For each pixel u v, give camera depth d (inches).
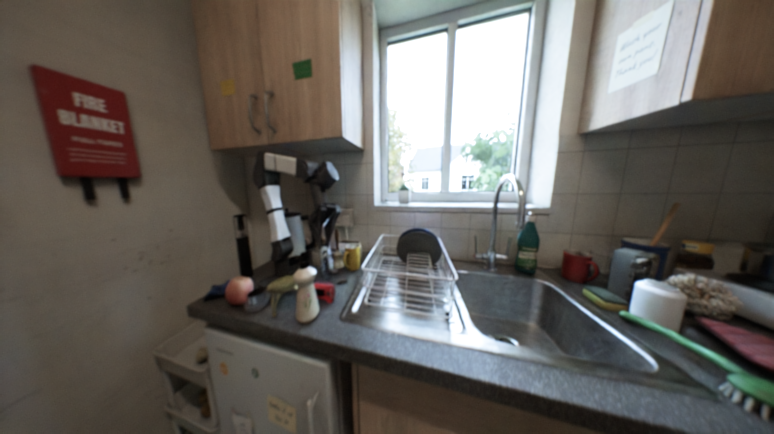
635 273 21.32
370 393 19.01
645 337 17.33
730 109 19.22
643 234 27.64
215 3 29.66
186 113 35.79
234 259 46.02
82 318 24.90
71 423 24.24
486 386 13.83
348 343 17.37
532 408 13.10
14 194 20.51
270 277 29.28
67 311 23.81
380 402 18.81
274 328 19.48
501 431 15.59
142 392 30.63
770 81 15.34
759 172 23.62
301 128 28.48
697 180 25.27
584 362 14.98
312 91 27.08
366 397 19.24
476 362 15.28
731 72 15.85
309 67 26.65
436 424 17.30
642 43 20.32
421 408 17.52
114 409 27.76
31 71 20.88
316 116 27.47
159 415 32.77
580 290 24.90
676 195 26.05
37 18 21.56
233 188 45.41
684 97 17.13
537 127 33.90
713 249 23.76
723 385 12.82
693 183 25.41
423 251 28.27
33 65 20.76
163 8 32.25
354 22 30.33
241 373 22.76
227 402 24.56
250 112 28.76
